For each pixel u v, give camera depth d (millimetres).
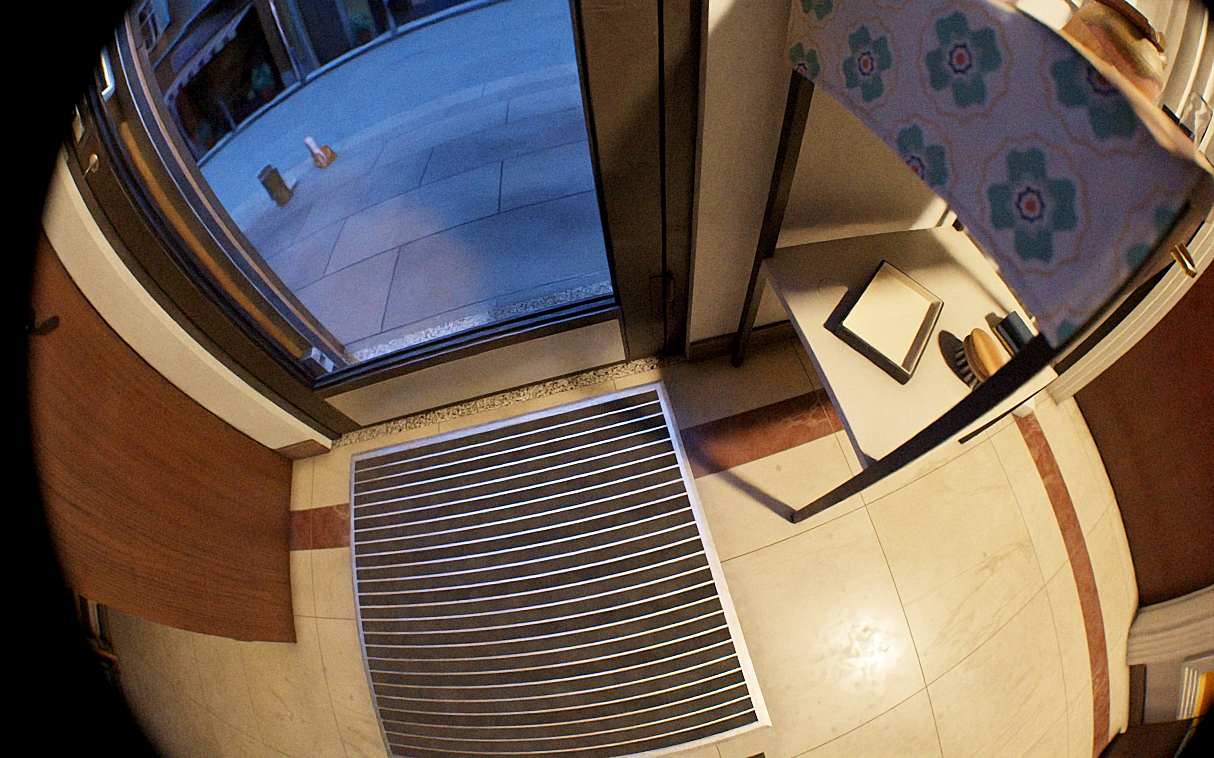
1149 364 509
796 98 370
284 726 347
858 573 656
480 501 735
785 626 613
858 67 243
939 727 446
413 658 546
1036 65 103
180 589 228
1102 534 589
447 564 661
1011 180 155
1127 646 355
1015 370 203
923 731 450
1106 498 641
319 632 534
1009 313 554
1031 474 722
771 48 352
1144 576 432
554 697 538
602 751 482
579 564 677
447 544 684
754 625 618
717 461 788
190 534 316
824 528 708
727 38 335
